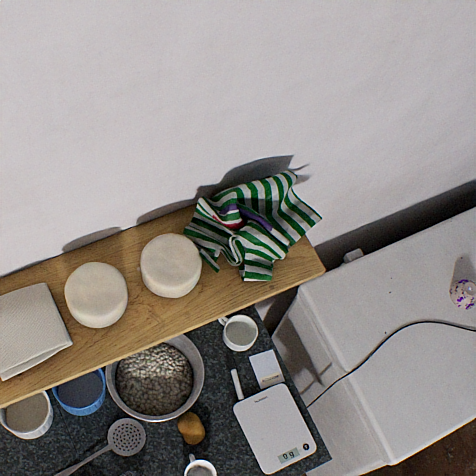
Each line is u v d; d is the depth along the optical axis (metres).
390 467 2.653
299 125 1.323
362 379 1.848
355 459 2.023
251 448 1.843
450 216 2.485
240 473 1.816
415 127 1.571
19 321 1.298
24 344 1.289
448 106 1.537
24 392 1.283
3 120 0.939
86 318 1.285
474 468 2.648
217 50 0.997
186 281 1.311
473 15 1.185
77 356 1.312
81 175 1.160
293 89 1.189
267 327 2.776
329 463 2.271
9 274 1.377
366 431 1.867
